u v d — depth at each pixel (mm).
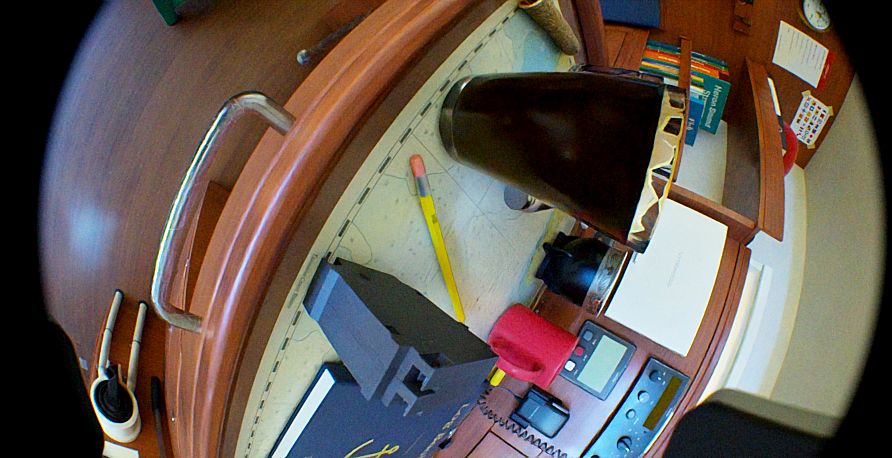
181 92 368
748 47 282
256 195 88
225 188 598
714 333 294
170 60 289
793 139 241
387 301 108
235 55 454
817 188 250
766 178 255
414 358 78
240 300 71
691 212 358
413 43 85
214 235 134
